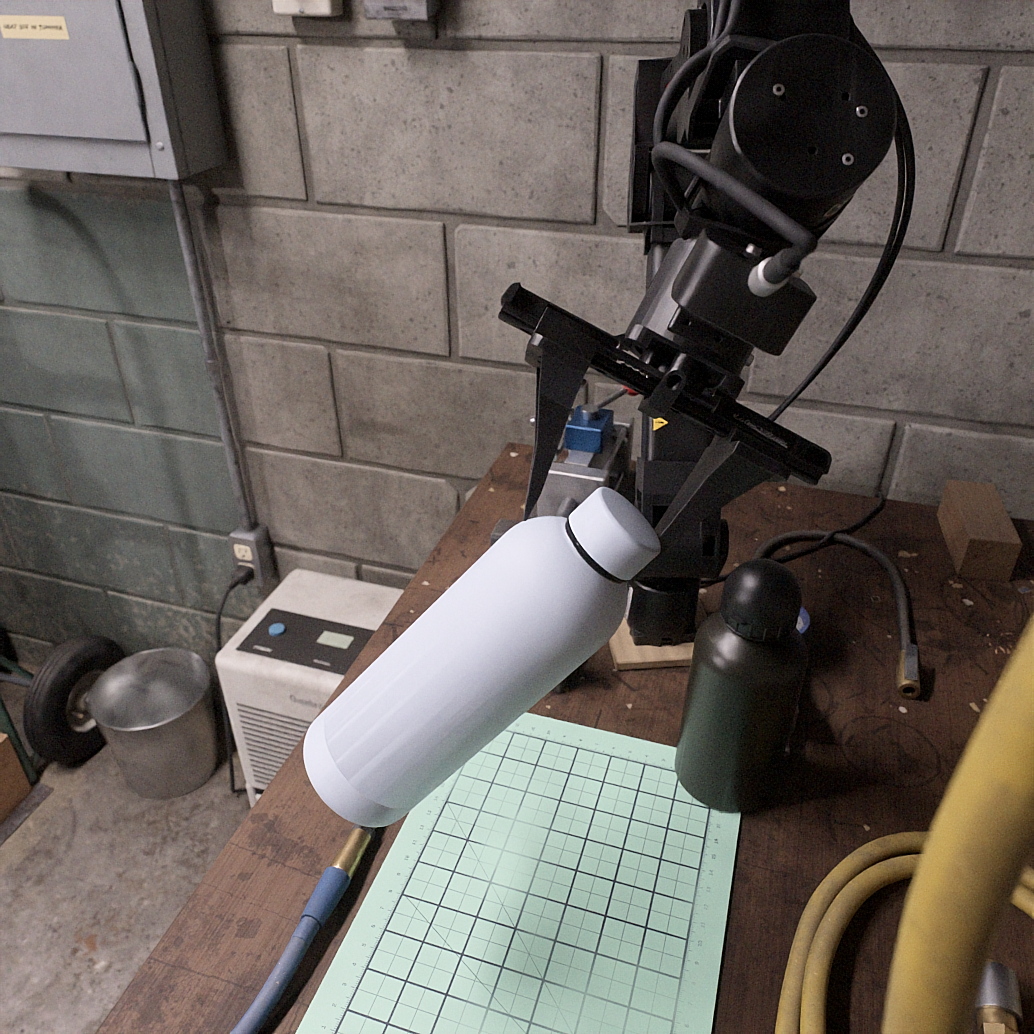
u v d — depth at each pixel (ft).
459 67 3.478
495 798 2.046
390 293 4.101
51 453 5.423
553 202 3.640
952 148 3.101
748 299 1.039
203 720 5.571
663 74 1.994
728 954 1.736
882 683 2.367
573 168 3.543
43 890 5.150
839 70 1.077
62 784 5.801
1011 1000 1.573
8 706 6.401
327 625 4.495
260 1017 1.603
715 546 2.188
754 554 2.822
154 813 5.602
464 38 3.431
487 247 3.833
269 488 4.998
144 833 5.476
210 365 4.514
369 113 3.688
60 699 5.583
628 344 1.347
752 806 2.000
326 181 3.910
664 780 2.086
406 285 4.053
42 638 6.555
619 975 1.693
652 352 1.328
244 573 5.097
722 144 1.133
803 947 1.702
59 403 5.171
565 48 3.337
